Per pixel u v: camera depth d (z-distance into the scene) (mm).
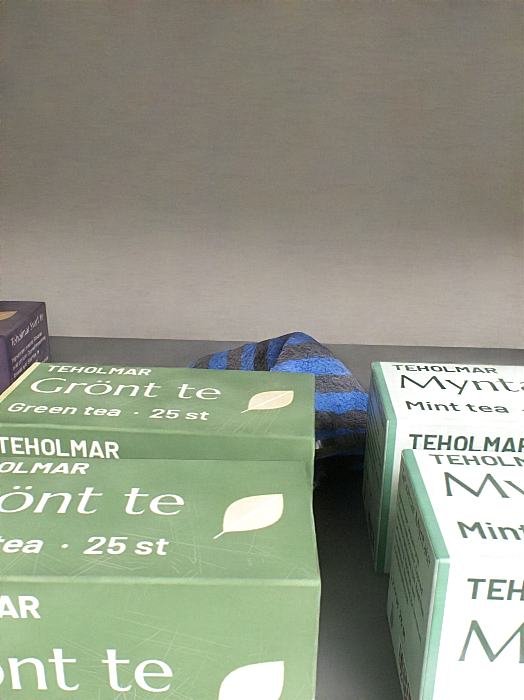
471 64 524
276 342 469
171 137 551
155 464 243
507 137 540
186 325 605
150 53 531
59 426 270
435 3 511
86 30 527
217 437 267
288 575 188
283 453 267
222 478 235
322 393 420
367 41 521
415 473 239
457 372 327
